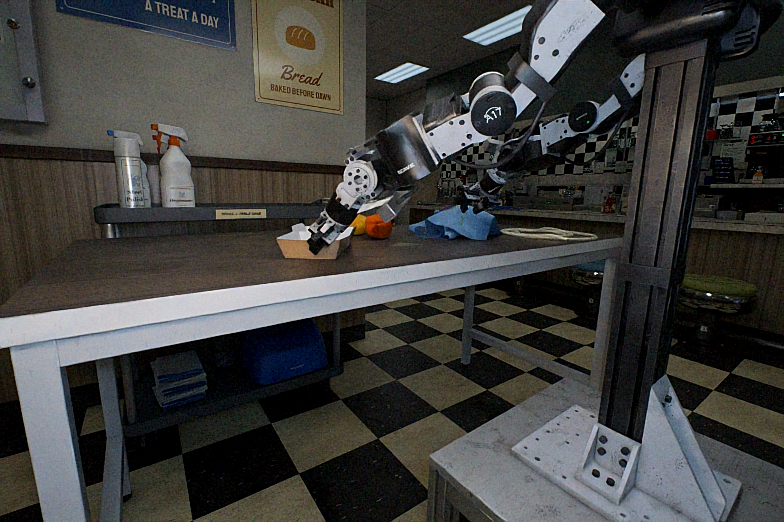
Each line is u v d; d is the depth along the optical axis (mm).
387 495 1063
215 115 1561
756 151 3453
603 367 1302
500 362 1932
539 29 390
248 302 494
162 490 1063
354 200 572
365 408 1495
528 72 418
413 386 1674
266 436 1311
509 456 583
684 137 431
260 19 1599
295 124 1767
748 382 1757
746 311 1956
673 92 435
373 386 1668
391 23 4827
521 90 435
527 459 563
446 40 5328
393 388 1654
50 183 1289
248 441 1282
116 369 1496
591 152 4953
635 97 607
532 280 3578
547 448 588
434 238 1065
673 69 433
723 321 2394
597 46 4514
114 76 1346
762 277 2222
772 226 2076
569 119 701
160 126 1078
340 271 592
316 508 1014
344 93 1888
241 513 993
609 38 4393
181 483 1090
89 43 1291
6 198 1230
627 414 512
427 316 2643
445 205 4735
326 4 1757
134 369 1409
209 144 1566
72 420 423
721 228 2265
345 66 1867
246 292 490
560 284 3337
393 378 1744
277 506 1018
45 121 1217
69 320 383
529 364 1914
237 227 1684
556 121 727
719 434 1362
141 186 1099
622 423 518
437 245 918
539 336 2301
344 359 1934
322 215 619
